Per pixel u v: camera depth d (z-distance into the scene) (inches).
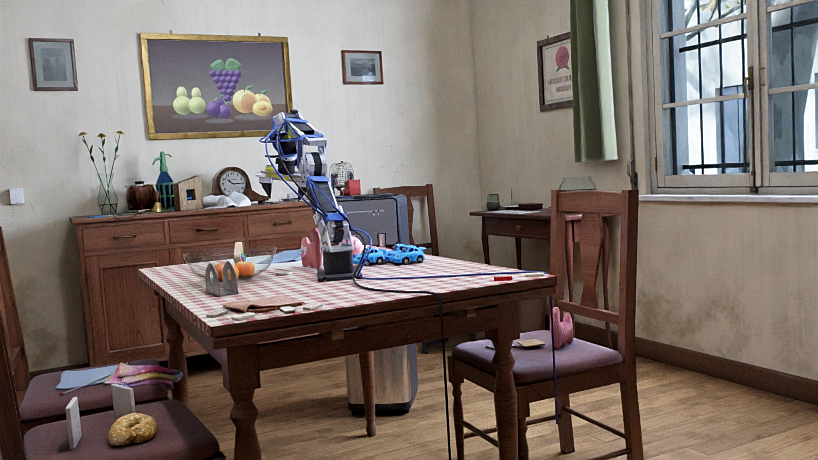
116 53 161.67
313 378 152.89
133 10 162.83
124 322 147.87
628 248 89.28
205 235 154.00
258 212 158.79
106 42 160.66
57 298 158.65
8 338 87.29
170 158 167.82
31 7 153.87
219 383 153.40
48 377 93.59
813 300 118.71
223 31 171.84
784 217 122.00
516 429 80.90
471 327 77.10
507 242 196.08
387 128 191.88
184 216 151.86
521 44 182.53
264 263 103.12
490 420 121.36
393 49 191.60
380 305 67.56
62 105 157.35
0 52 151.72
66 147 158.07
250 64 174.70
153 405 79.00
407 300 68.80
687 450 104.27
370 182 190.42
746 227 128.79
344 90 186.03
